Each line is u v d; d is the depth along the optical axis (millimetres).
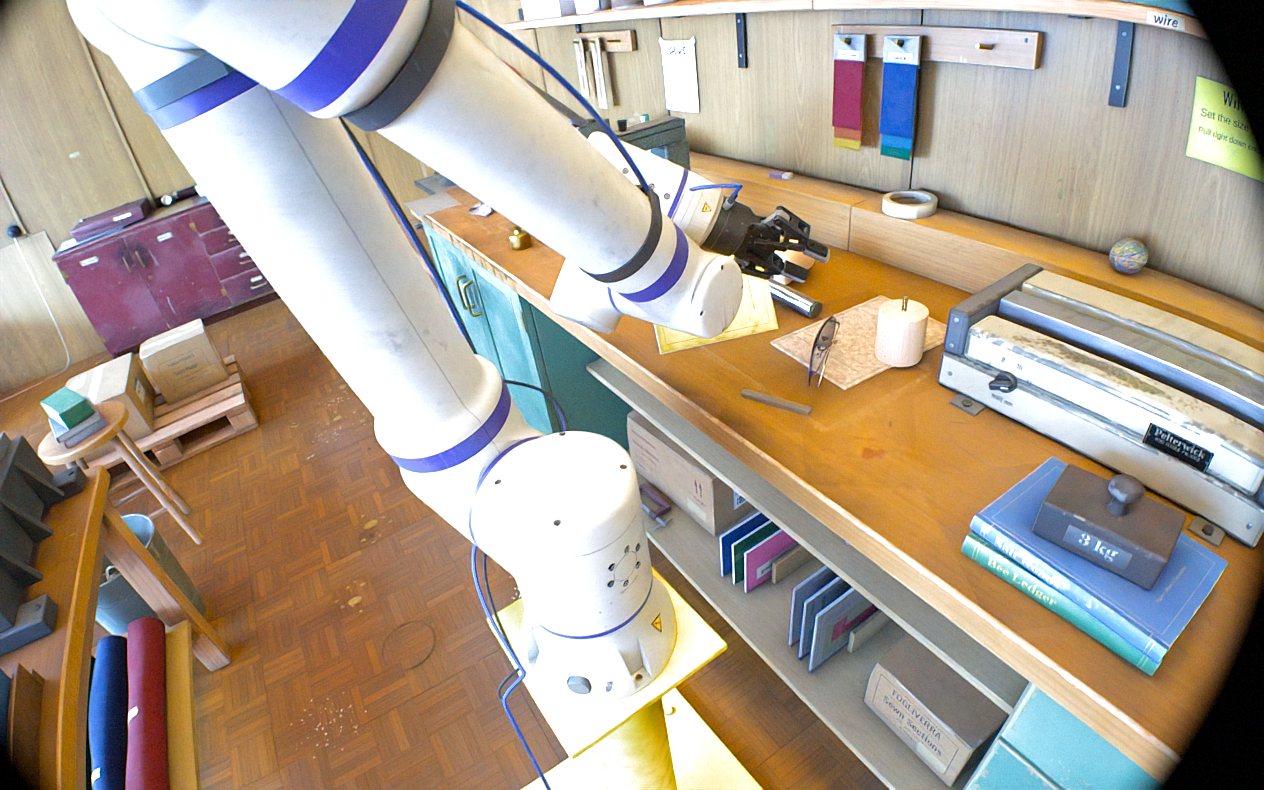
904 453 757
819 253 824
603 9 1614
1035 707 571
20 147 3188
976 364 787
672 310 683
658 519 1680
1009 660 546
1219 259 760
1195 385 601
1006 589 574
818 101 1313
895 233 1140
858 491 718
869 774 1205
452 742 1413
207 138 424
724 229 808
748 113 1513
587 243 553
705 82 1600
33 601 946
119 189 3597
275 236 482
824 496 721
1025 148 969
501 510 600
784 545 1449
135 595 1590
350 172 500
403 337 574
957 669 864
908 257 1136
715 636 753
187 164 450
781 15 1294
